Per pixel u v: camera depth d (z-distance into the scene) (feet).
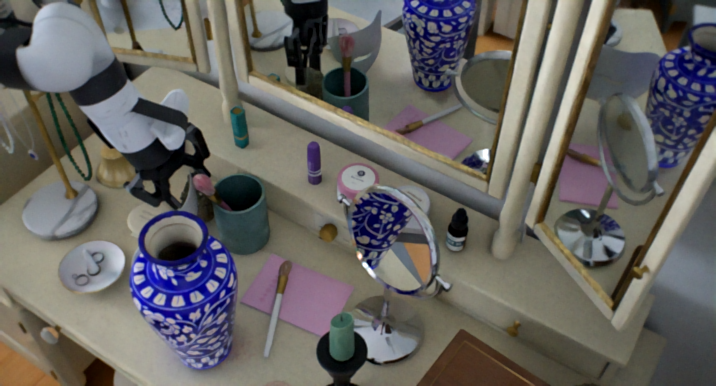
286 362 3.256
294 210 3.715
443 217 3.478
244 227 3.470
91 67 2.716
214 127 3.858
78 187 3.850
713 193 2.803
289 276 3.548
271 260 3.609
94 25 2.798
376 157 3.832
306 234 3.743
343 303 3.451
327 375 3.218
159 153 3.202
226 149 3.751
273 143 3.788
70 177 3.971
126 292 3.484
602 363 3.102
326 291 3.494
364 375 3.222
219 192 3.549
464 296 3.356
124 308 3.425
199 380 3.189
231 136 3.816
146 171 3.315
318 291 3.493
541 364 3.277
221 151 3.741
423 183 3.754
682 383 3.643
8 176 4.110
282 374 3.216
